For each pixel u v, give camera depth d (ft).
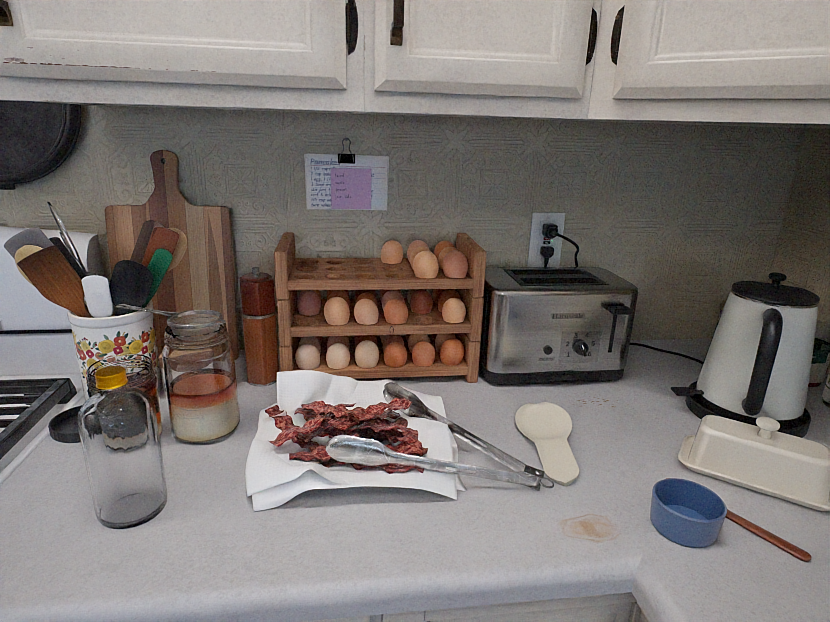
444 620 2.092
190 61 2.153
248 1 2.132
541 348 3.192
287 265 2.956
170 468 2.419
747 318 2.745
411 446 2.393
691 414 3.016
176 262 2.944
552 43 2.325
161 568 1.884
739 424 2.508
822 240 3.585
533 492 2.333
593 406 3.070
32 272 2.680
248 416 2.860
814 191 3.640
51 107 2.954
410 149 3.407
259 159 3.311
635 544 2.058
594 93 2.454
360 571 1.896
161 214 3.250
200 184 3.313
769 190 3.815
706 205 3.789
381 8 2.191
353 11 2.226
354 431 2.553
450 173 3.488
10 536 2.005
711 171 3.713
